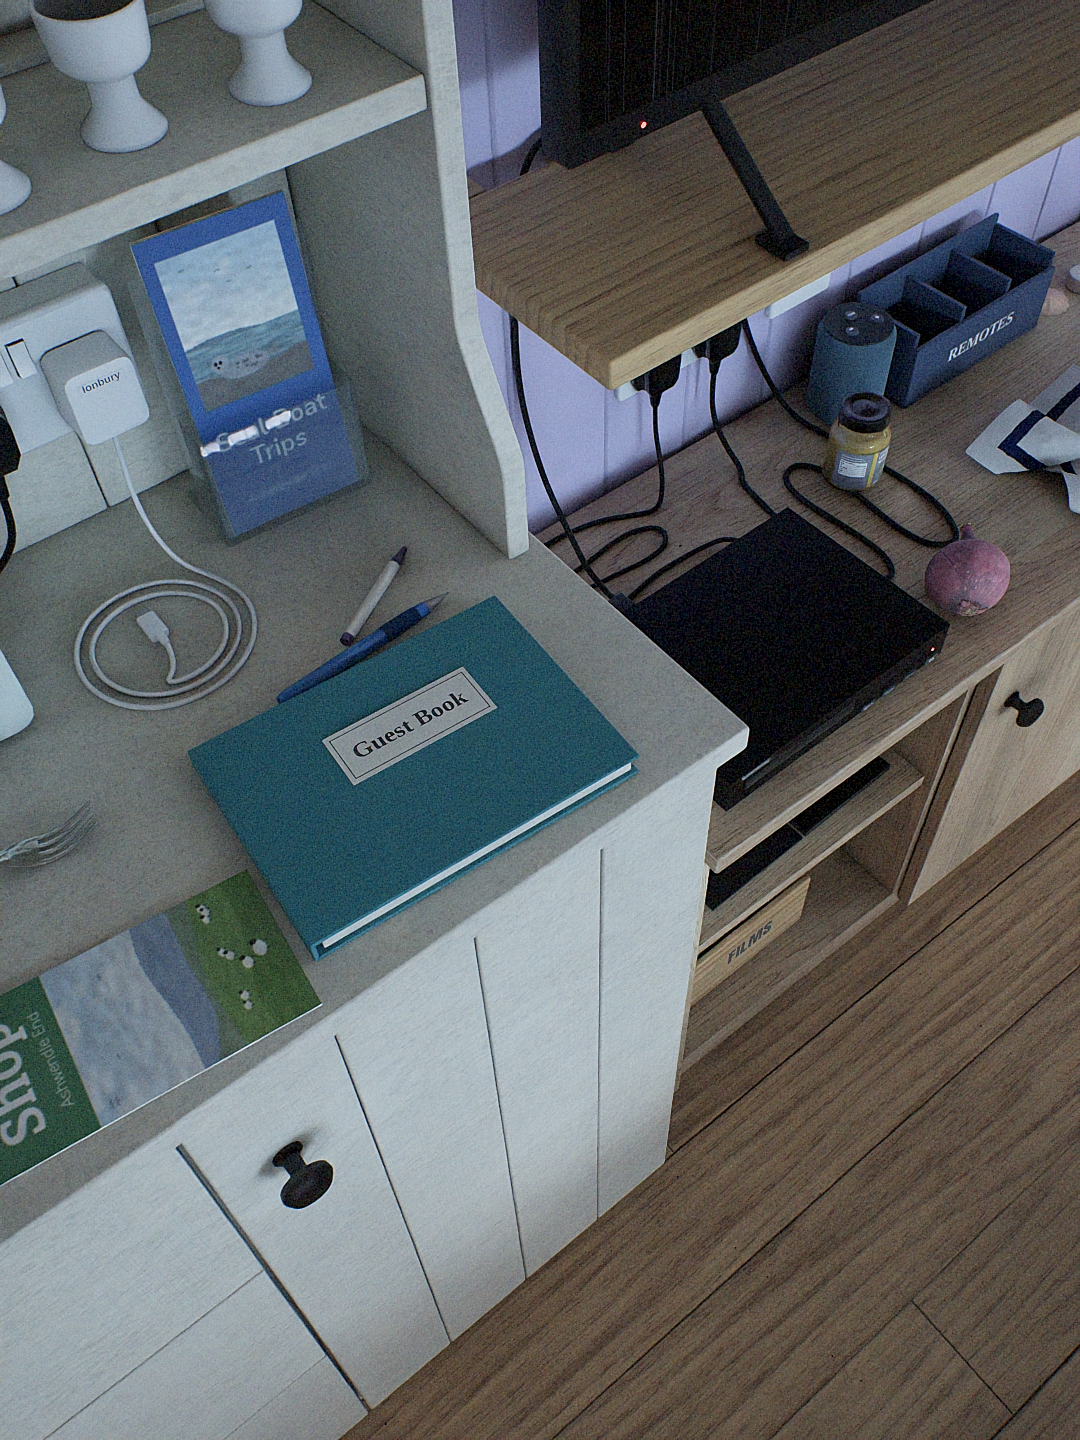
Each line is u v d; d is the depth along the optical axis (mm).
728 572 1194
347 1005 687
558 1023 940
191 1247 781
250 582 878
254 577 881
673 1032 1138
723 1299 1415
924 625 1147
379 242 795
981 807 1536
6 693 773
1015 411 1323
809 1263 1435
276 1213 831
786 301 1315
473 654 809
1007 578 1170
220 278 792
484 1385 1371
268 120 633
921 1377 1365
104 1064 669
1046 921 1682
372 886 709
